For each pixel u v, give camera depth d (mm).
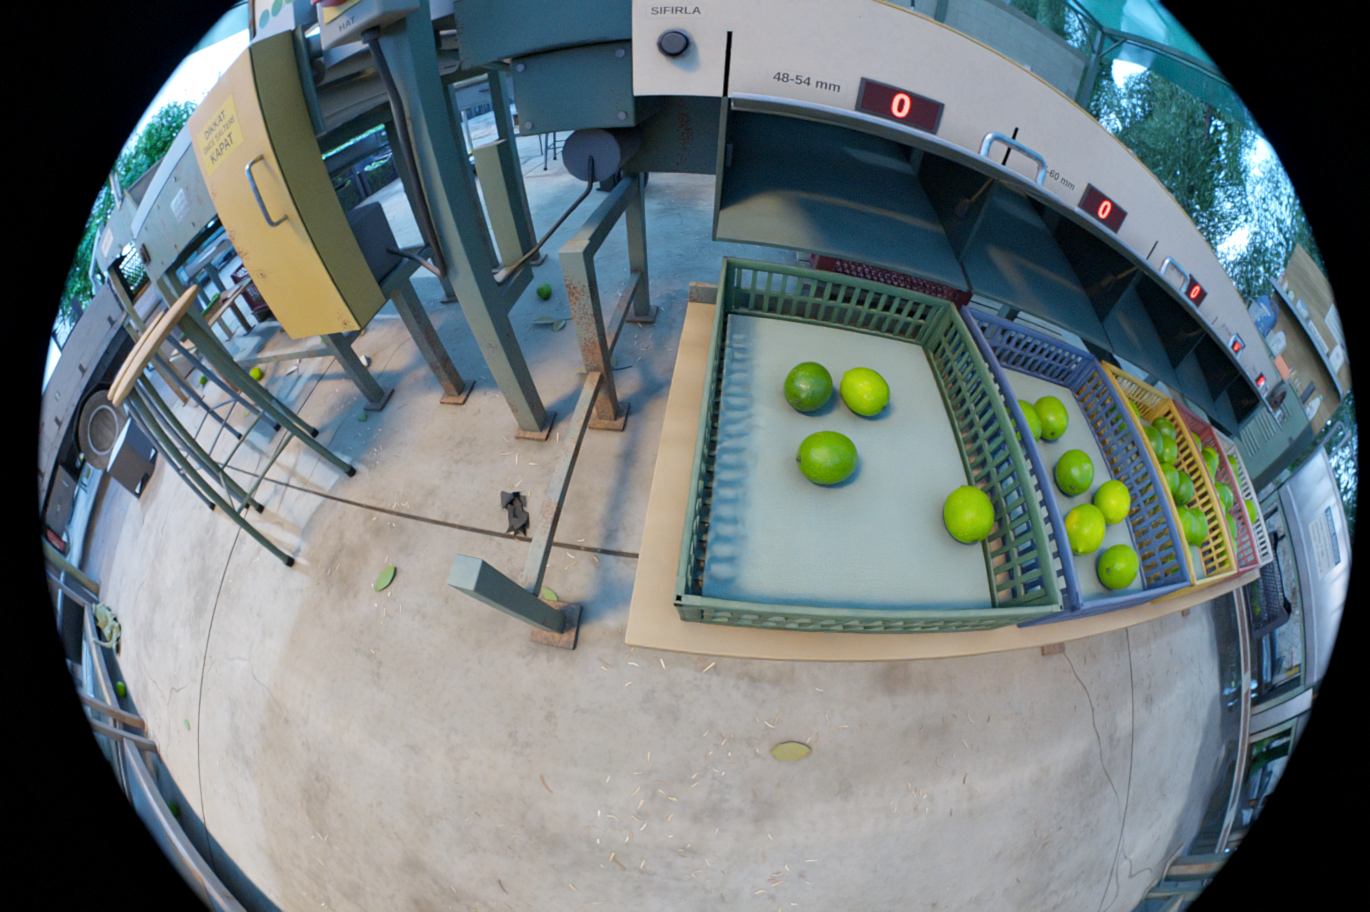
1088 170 224
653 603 308
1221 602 542
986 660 589
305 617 552
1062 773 426
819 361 450
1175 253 227
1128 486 377
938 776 477
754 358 446
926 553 324
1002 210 482
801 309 510
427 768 452
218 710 343
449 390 854
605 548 701
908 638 294
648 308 1038
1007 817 402
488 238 1104
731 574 311
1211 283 209
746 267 440
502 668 571
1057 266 441
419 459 783
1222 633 472
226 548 586
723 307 482
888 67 226
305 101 181
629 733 533
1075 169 234
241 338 1154
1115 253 334
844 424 399
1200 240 174
